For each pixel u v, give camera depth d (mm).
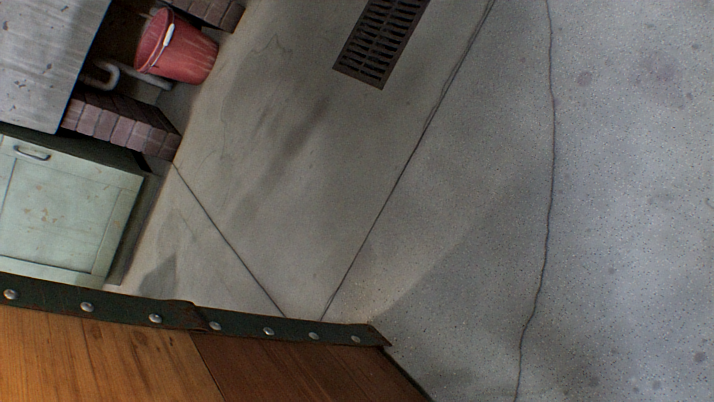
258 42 1681
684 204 638
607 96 764
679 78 676
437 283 928
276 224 1332
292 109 1414
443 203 963
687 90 663
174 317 674
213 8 1775
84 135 1962
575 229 759
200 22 2178
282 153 1394
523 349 772
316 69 1379
